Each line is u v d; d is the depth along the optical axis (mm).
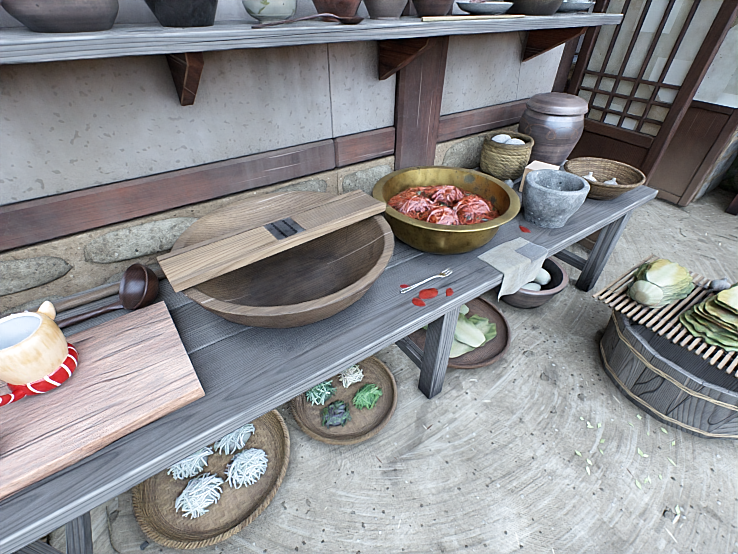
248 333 705
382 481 913
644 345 990
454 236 827
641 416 1060
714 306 988
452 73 1180
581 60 1485
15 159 685
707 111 1861
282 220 748
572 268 1626
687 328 983
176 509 842
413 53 878
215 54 781
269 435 997
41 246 770
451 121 1270
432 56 1067
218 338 694
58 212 755
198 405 582
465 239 838
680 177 2045
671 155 2053
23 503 469
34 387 543
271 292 776
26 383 538
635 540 819
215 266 617
